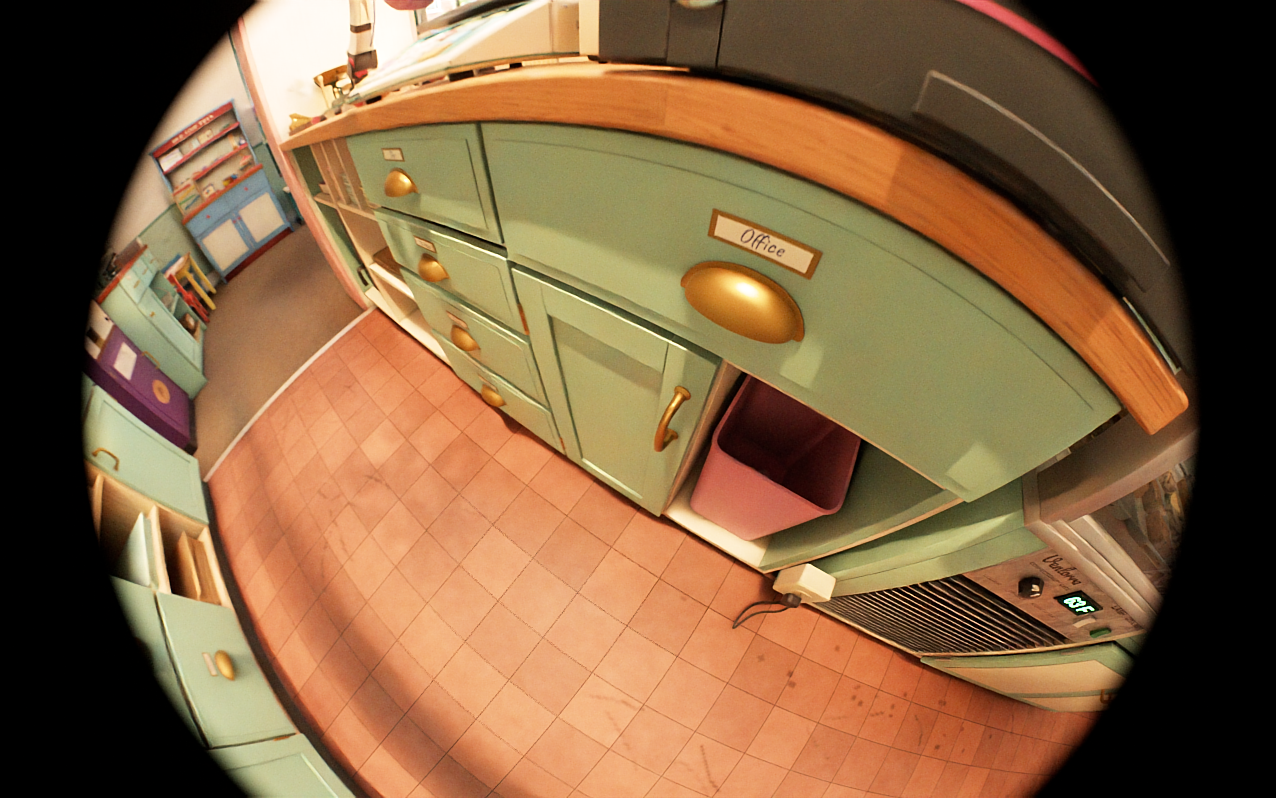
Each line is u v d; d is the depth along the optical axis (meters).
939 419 0.195
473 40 0.188
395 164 0.343
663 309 0.292
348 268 1.144
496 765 0.492
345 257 1.064
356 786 0.342
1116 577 0.102
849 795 0.426
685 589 0.797
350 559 0.740
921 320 0.162
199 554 0.479
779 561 0.620
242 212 1.460
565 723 0.583
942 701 0.545
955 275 0.132
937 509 0.273
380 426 1.000
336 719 0.457
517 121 0.217
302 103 0.550
